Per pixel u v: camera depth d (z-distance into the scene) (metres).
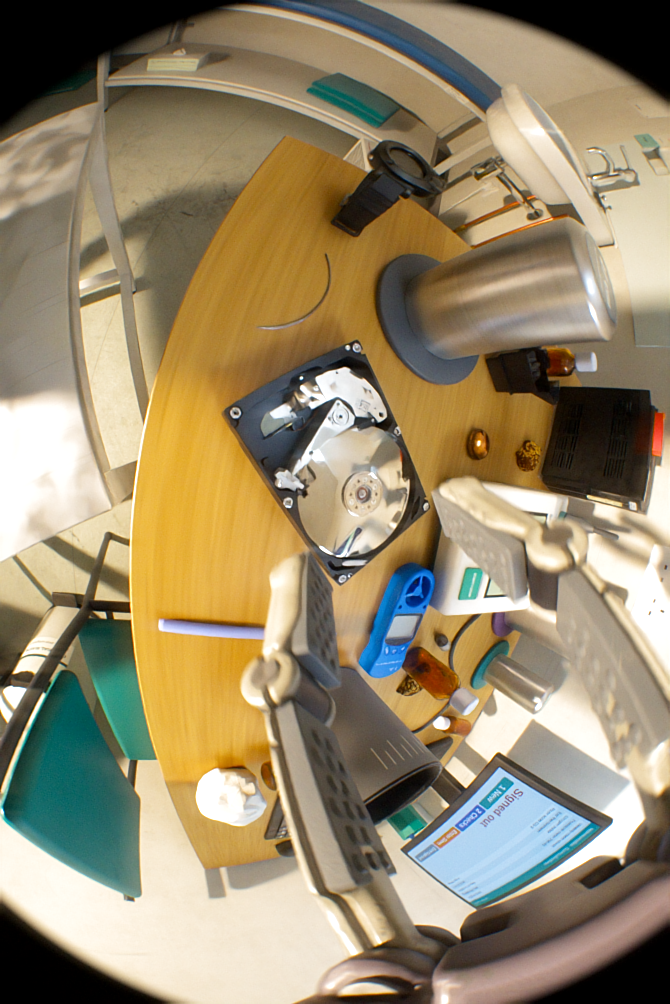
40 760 0.111
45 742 0.135
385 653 0.268
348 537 0.211
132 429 0.680
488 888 0.188
